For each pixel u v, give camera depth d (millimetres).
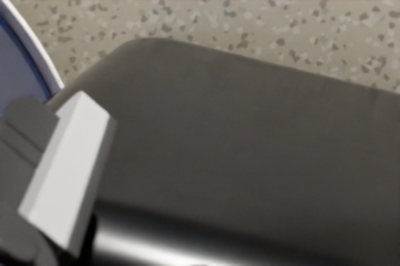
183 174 142
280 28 233
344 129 183
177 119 167
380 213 143
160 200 130
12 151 96
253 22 234
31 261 73
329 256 124
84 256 118
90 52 246
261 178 147
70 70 249
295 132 174
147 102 174
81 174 96
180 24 238
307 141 170
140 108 169
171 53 214
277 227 130
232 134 165
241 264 119
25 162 97
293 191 144
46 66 229
